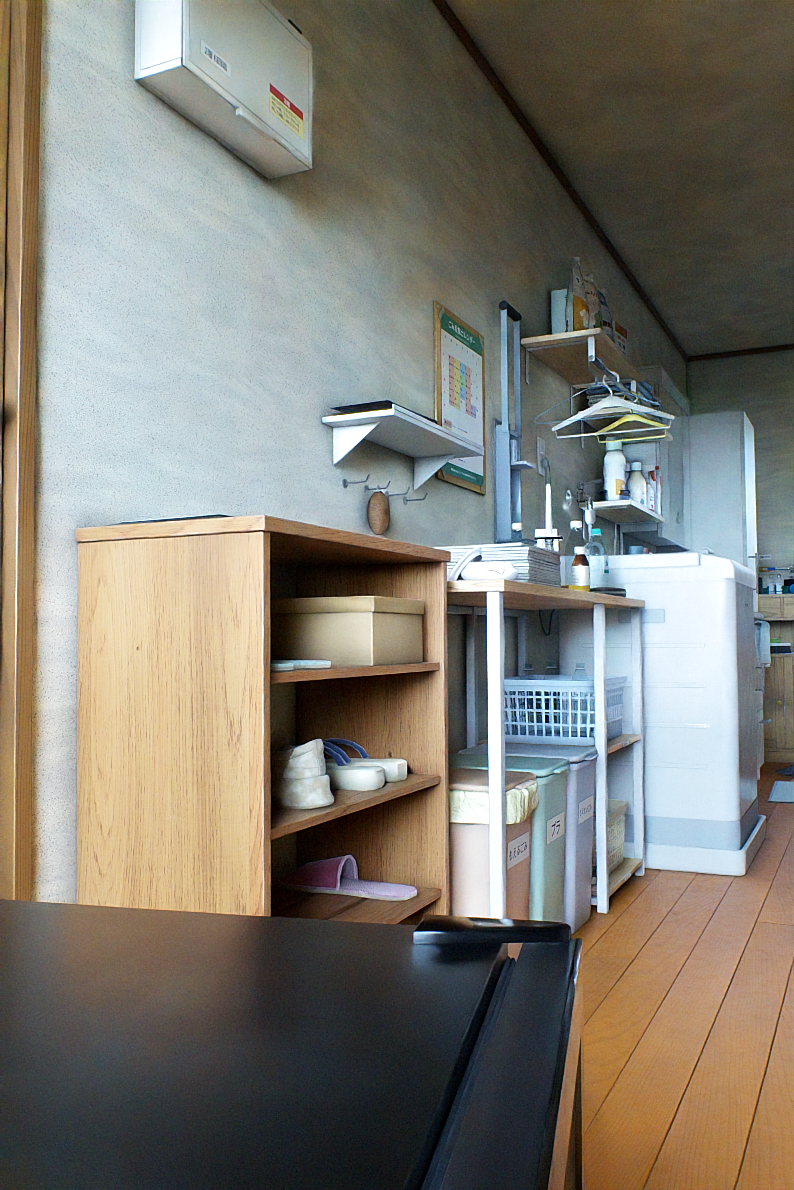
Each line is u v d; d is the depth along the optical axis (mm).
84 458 1412
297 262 1955
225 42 1582
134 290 1517
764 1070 1578
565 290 3460
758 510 5884
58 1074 423
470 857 1873
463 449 2317
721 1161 1302
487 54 2903
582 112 3230
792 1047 1664
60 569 1366
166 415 1580
